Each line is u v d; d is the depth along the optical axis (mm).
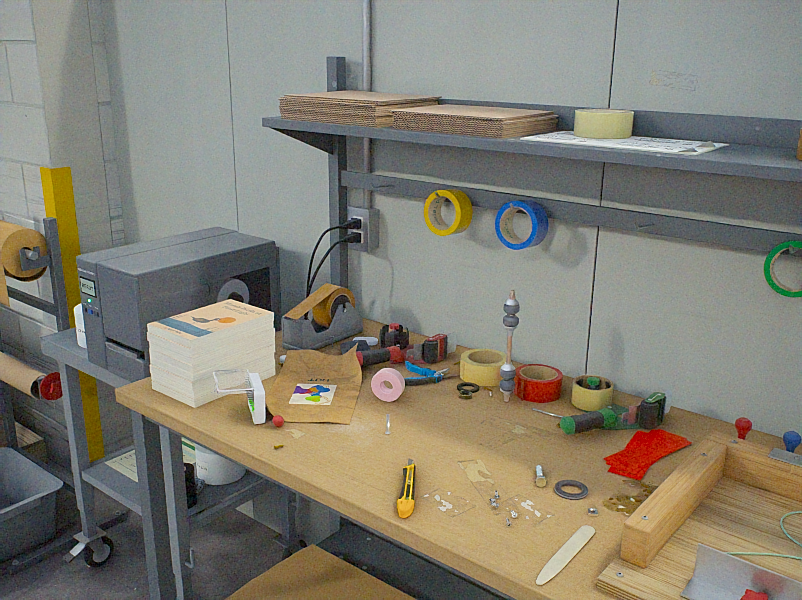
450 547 1224
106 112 2819
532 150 1486
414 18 1921
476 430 1593
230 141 2460
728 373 1635
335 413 1645
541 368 1787
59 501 2971
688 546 1200
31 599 2451
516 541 1240
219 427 1598
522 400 1724
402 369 1887
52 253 2442
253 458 1494
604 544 1234
